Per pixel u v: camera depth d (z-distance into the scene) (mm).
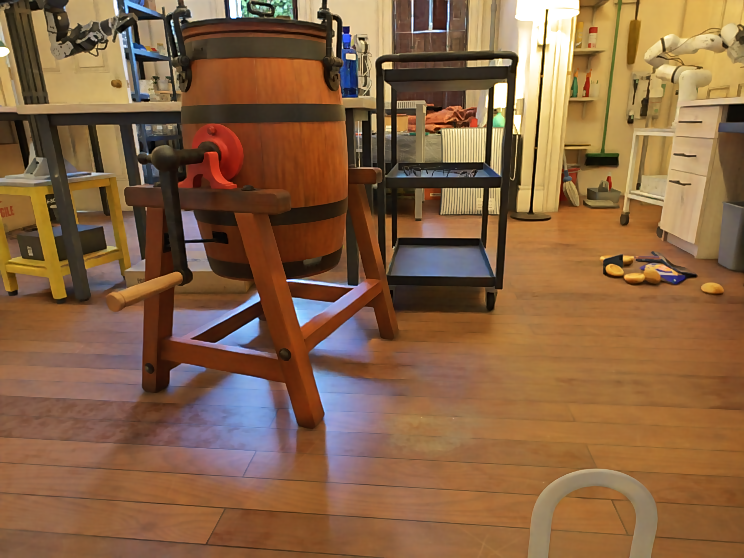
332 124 1211
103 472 1031
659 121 4307
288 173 1156
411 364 1466
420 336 1654
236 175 1143
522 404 1251
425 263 2092
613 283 2149
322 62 1173
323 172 1208
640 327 1697
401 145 4306
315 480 998
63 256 2061
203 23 1082
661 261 2269
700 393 1288
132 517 912
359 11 5416
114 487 988
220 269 1279
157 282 1003
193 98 1143
